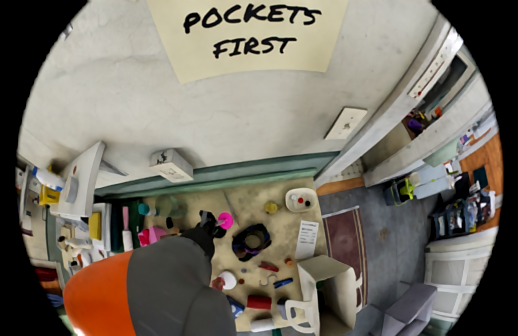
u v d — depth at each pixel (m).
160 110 0.169
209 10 0.063
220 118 0.221
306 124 0.268
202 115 0.205
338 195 1.446
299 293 0.409
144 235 0.388
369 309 0.897
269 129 0.272
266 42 0.109
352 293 0.258
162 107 0.165
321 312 0.353
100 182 0.320
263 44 0.111
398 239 1.205
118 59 0.067
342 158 0.419
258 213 0.520
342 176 1.523
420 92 0.114
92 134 0.138
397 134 0.947
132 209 0.479
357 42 0.095
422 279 0.849
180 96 0.159
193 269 0.123
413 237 1.177
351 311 0.234
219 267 0.448
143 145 0.231
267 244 0.465
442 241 0.767
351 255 1.203
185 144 0.268
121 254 0.077
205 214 0.269
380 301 0.912
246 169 0.449
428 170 1.048
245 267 0.450
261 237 0.400
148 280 0.063
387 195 1.367
